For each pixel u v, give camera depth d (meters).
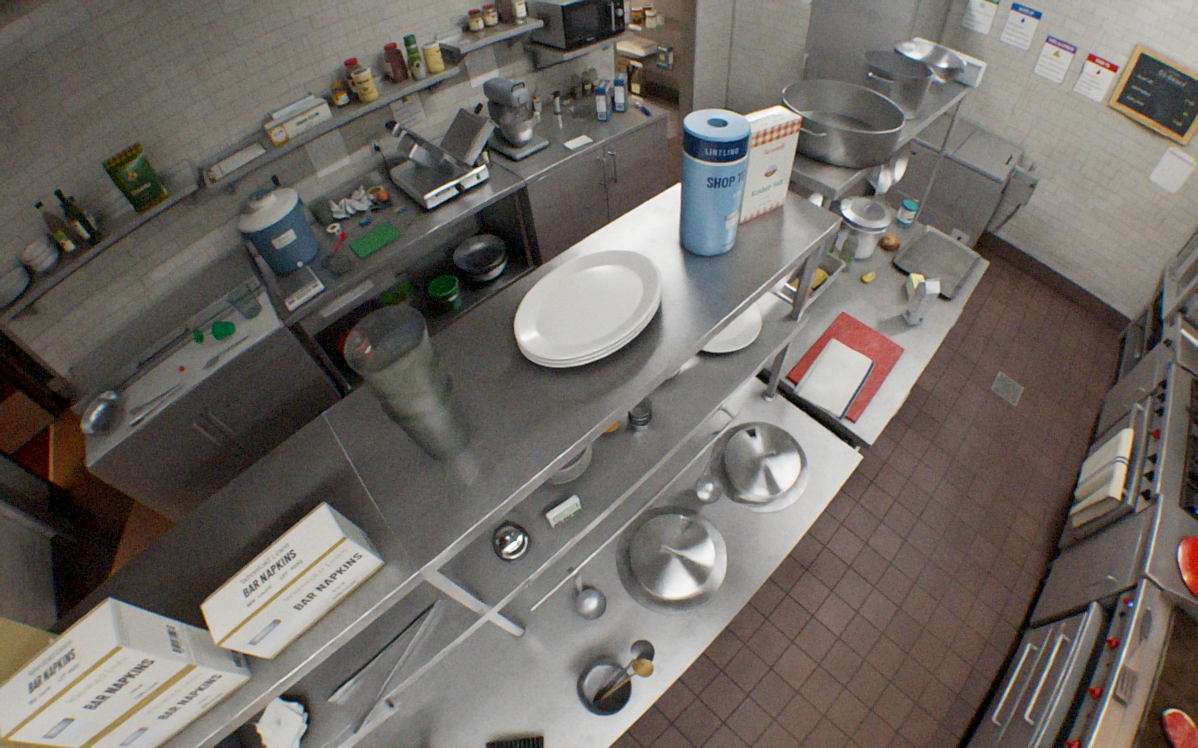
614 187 3.275
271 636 0.554
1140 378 2.095
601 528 1.479
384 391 0.870
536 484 0.773
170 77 1.666
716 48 4.203
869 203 2.041
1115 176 2.493
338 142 2.477
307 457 0.788
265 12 1.811
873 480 2.458
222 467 2.230
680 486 1.552
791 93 1.348
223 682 0.517
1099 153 2.506
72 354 1.890
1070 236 2.971
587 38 2.767
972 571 2.102
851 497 2.411
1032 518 2.225
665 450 1.174
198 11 1.594
